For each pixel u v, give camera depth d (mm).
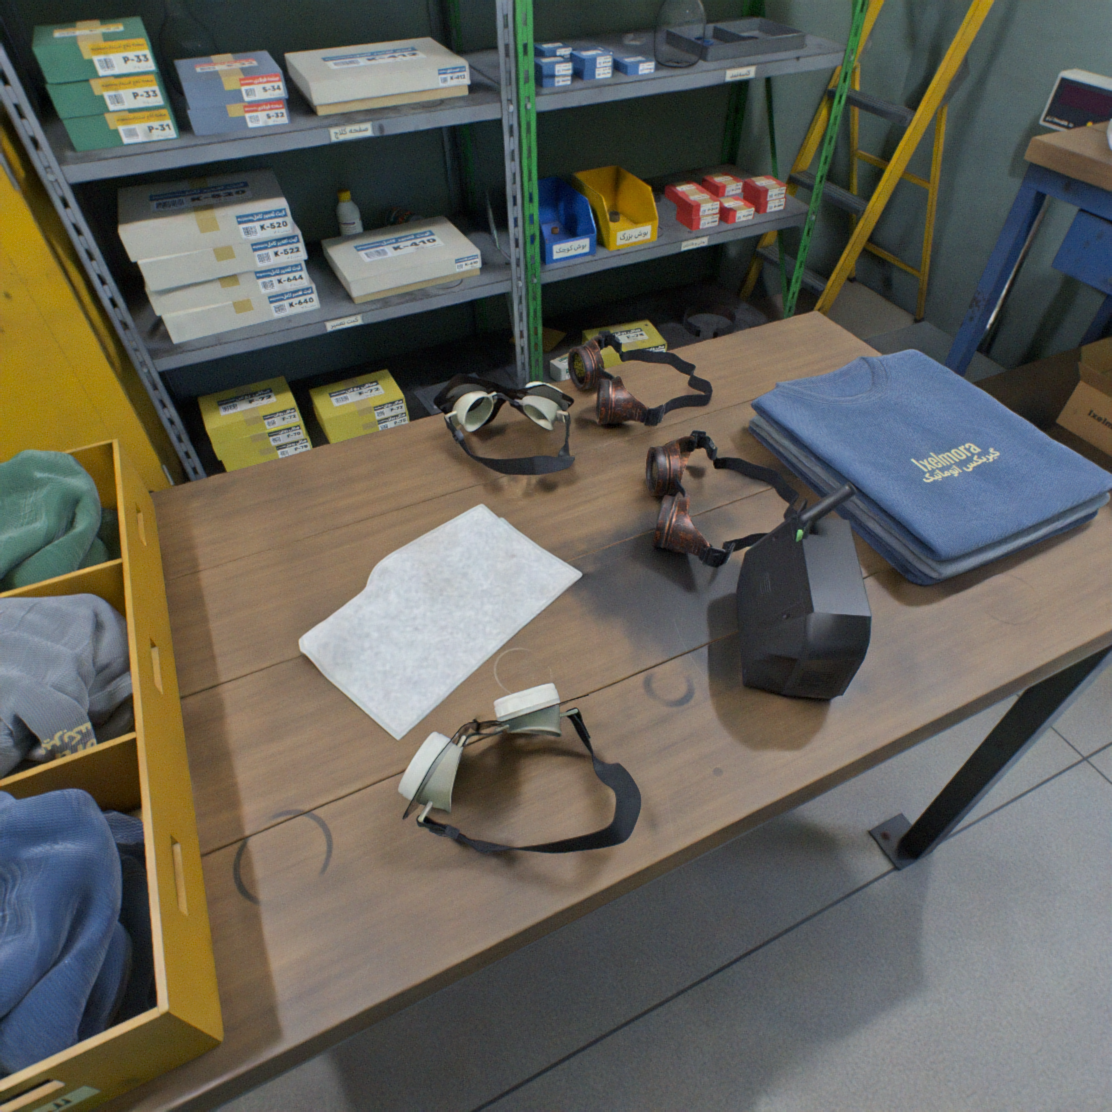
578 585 803
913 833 1351
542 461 871
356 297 1758
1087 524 862
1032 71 2147
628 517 877
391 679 717
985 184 2383
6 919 462
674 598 789
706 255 2649
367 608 756
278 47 1709
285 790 640
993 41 2219
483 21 1855
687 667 726
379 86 1507
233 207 1557
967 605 778
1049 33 2075
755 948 1275
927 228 2442
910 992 1226
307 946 553
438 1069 1158
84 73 1287
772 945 1278
